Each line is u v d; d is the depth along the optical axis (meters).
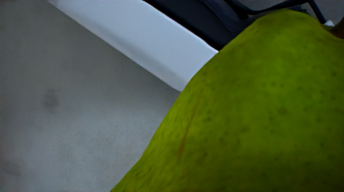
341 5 0.388
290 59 0.094
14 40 0.435
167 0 0.332
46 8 0.429
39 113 0.435
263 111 0.088
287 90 0.090
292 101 0.089
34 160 0.438
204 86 0.095
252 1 0.399
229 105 0.090
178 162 0.088
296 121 0.086
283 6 0.342
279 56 0.094
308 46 0.095
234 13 0.341
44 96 0.433
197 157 0.087
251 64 0.094
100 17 0.337
